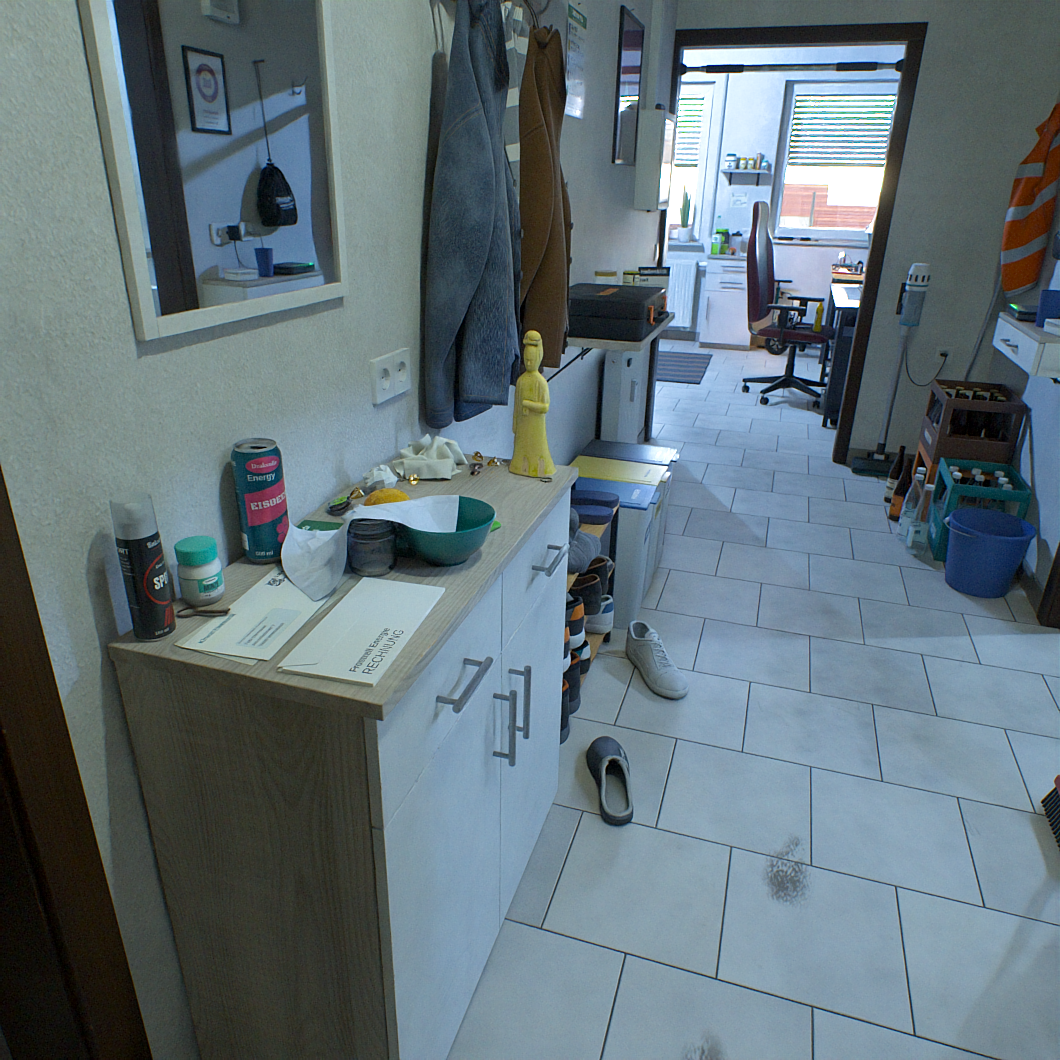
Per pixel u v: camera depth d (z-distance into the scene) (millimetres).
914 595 2934
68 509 854
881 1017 1428
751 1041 1383
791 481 4058
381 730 859
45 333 798
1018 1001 1463
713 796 1939
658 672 2326
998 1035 1403
